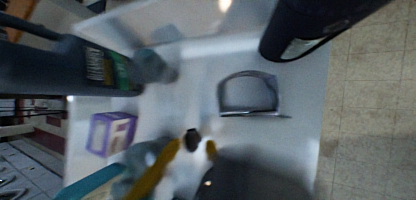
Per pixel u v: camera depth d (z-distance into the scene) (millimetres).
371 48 707
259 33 207
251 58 212
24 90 141
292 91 189
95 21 261
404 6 660
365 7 78
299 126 185
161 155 129
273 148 198
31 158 2267
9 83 126
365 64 716
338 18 89
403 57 660
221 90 232
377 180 694
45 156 2306
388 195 678
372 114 704
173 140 169
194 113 255
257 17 195
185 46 264
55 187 1563
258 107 207
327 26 98
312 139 179
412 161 646
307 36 115
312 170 178
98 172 291
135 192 76
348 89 743
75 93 189
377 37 698
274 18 123
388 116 680
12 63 125
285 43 137
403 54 660
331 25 96
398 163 664
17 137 3157
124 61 260
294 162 187
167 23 234
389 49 680
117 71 238
